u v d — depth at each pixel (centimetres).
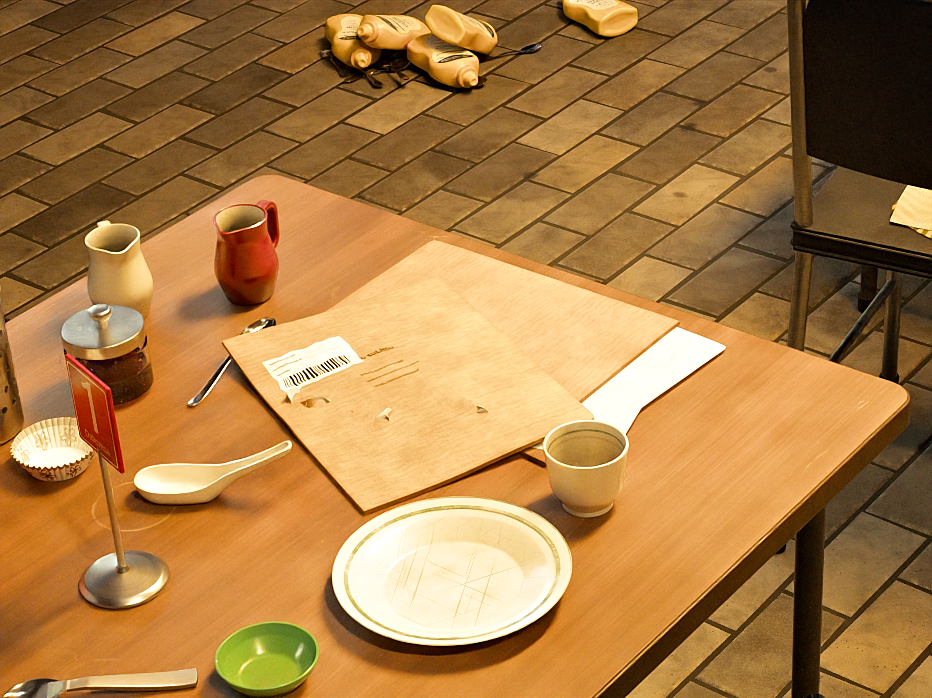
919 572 284.4
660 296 346.4
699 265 353.5
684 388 187.7
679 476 177.0
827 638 274.8
